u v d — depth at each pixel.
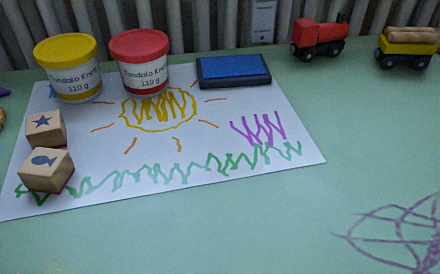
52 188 0.290
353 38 0.508
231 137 0.349
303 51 0.449
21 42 0.495
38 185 0.290
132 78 0.379
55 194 0.297
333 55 0.462
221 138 0.348
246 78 0.410
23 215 0.281
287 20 0.553
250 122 0.366
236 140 0.346
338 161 0.325
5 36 0.547
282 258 0.253
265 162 0.323
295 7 0.608
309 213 0.282
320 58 0.466
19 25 0.480
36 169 0.284
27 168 0.285
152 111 0.381
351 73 0.438
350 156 0.330
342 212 0.283
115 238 0.266
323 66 0.451
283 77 0.432
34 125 0.325
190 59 0.466
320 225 0.274
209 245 0.261
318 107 0.386
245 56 0.444
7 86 0.421
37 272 0.247
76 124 0.366
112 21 0.500
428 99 0.396
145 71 0.373
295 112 0.380
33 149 0.328
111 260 0.253
